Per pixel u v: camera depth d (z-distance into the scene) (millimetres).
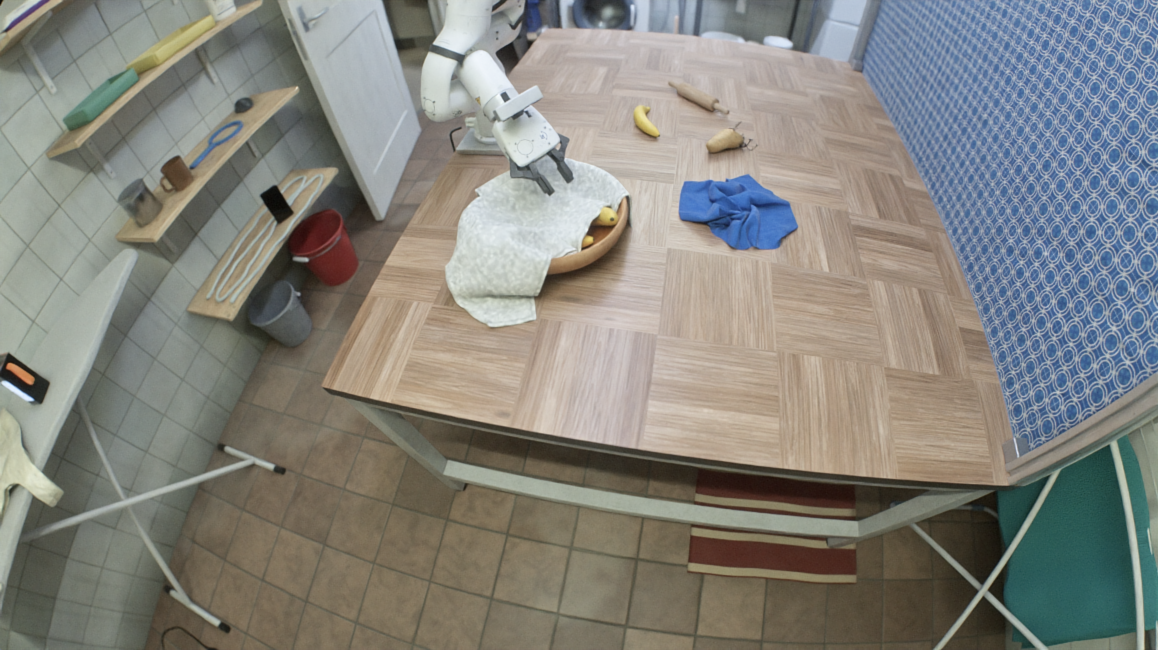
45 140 629
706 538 1273
